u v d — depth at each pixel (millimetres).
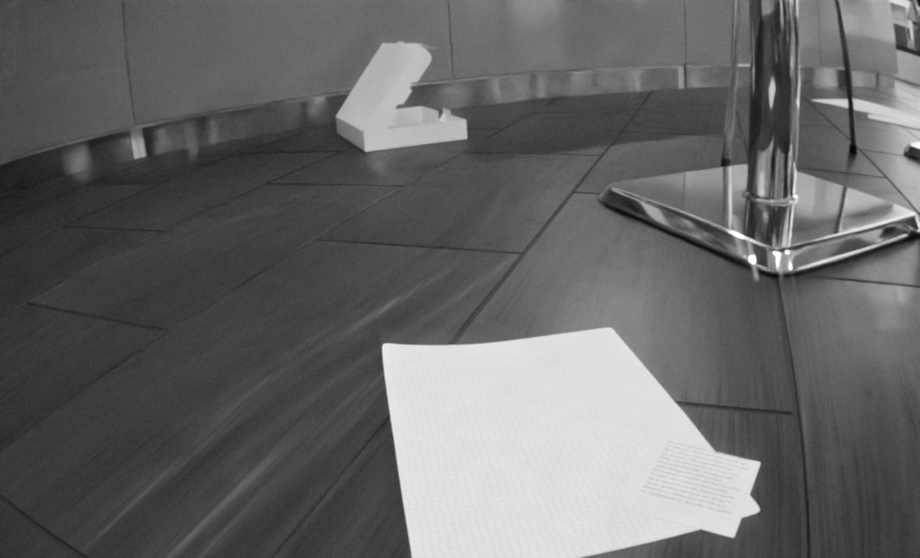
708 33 2463
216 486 439
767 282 707
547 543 375
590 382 542
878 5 2903
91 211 1246
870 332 575
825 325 599
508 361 585
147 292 795
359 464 460
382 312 699
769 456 427
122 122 1735
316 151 1604
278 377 581
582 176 1198
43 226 1180
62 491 423
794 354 554
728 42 2519
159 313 730
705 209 879
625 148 1421
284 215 1079
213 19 1747
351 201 1131
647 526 380
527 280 755
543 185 1150
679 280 728
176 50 1733
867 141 1506
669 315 648
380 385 561
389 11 1951
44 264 943
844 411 463
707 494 399
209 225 1060
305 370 591
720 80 2589
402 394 544
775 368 536
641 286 719
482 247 868
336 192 1199
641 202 942
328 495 431
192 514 410
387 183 1232
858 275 706
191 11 1711
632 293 704
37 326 713
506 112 2015
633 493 409
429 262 829
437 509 411
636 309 666
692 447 447
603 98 2254
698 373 542
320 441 488
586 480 427
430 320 674
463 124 1594
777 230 784
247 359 616
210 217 1107
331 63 1936
